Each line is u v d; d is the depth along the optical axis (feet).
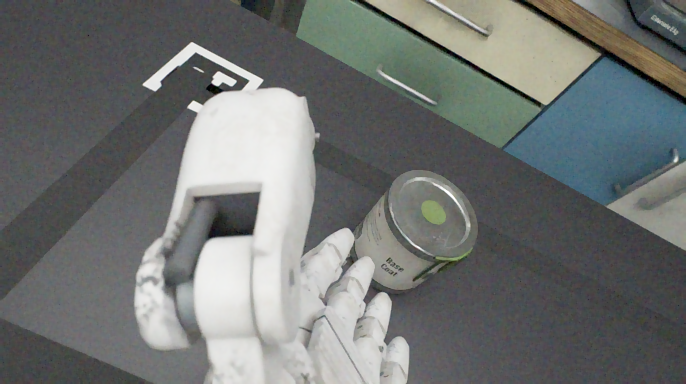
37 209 1.021
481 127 3.123
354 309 0.507
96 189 1.107
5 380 0.821
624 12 2.543
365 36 2.845
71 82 1.264
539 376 1.327
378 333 0.550
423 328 1.260
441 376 1.193
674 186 2.995
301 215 0.199
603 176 3.120
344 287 0.533
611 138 2.858
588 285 1.669
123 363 0.913
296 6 4.900
